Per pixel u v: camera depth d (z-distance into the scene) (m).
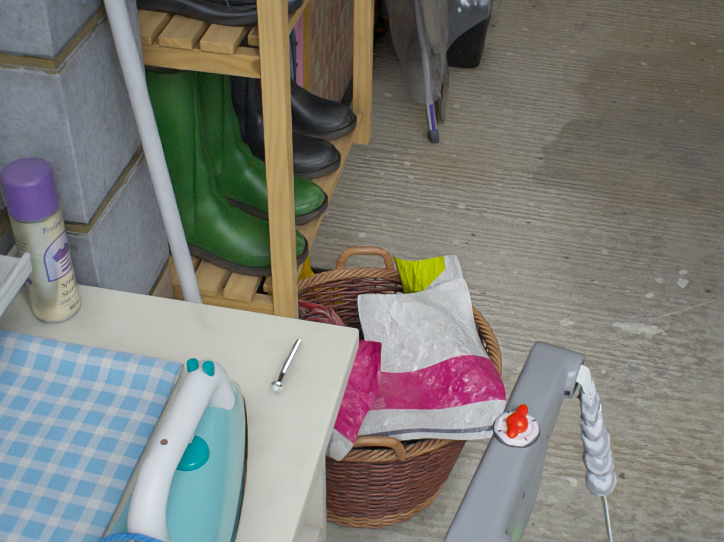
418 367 1.937
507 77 3.502
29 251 1.188
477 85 3.459
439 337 1.938
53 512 1.044
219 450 1.027
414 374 1.934
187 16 1.381
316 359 1.222
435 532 2.116
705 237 2.862
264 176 1.732
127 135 1.339
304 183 1.743
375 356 1.858
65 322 1.263
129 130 1.343
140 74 1.235
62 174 1.216
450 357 1.918
